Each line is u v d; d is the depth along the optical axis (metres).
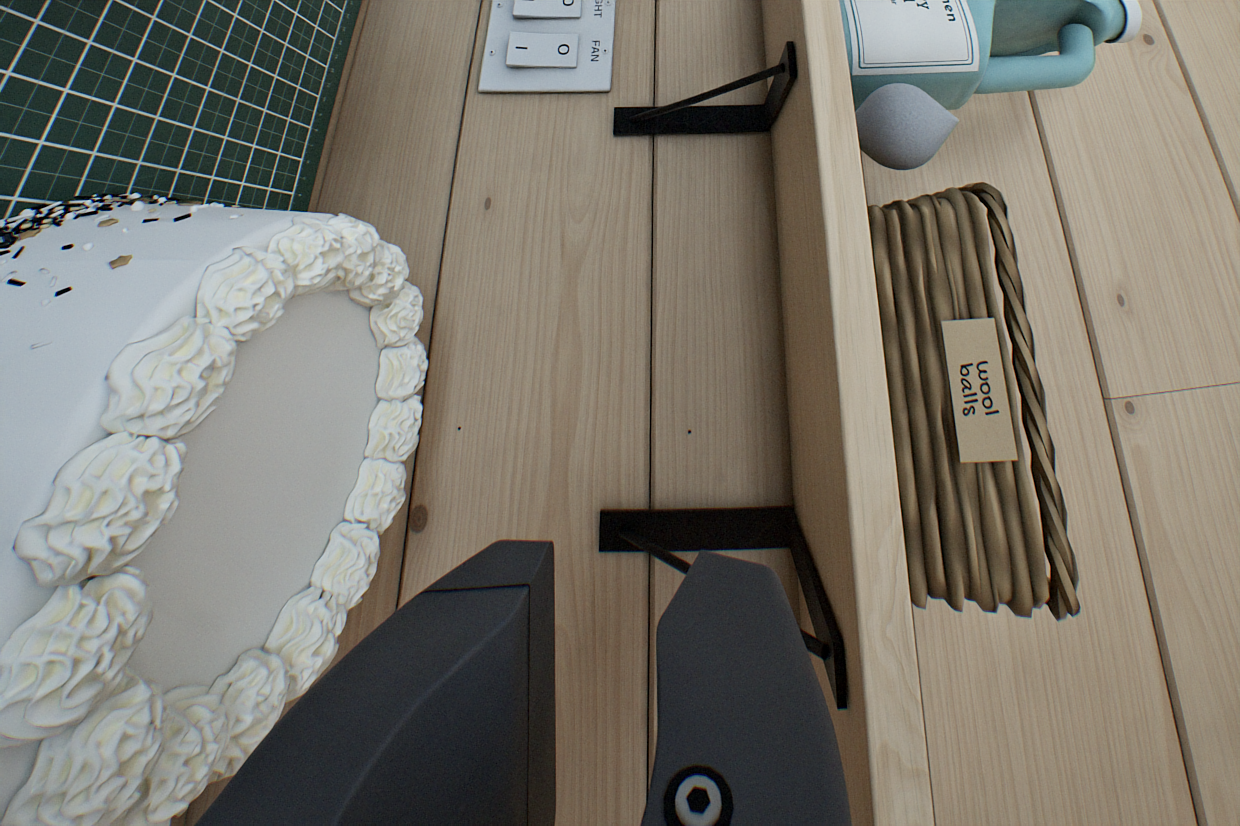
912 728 0.160
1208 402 0.335
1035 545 0.200
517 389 0.349
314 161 0.396
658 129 0.427
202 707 0.146
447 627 0.075
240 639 0.175
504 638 0.075
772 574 0.091
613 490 0.322
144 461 0.135
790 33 0.329
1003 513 0.210
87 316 0.156
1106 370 0.348
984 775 0.254
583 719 0.268
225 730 0.149
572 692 0.274
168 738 0.136
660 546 0.303
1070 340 0.357
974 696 0.270
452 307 0.372
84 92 0.232
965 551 0.204
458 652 0.070
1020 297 0.245
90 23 0.235
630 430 0.338
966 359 0.235
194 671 0.156
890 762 0.156
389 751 0.056
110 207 0.216
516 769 0.074
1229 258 0.378
